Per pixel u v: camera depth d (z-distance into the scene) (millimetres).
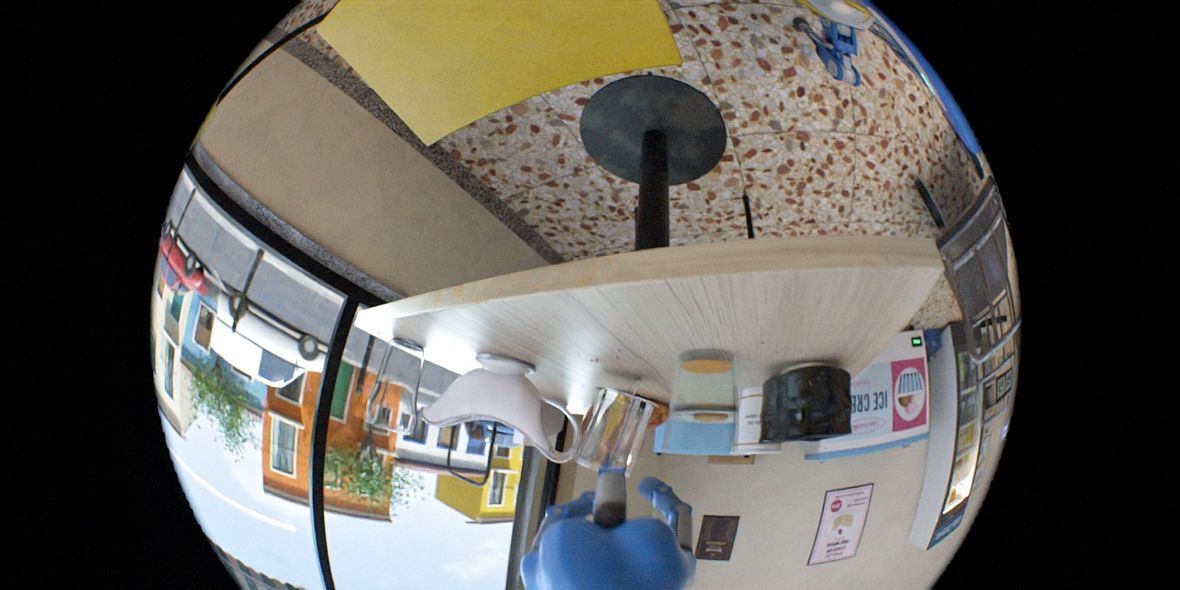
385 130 684
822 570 1306
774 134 657
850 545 1261
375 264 722
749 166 809
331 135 515
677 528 172
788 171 766
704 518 2170
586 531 134
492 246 1127
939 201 421
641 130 763
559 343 324
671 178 933
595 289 207
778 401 271
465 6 167
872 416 1288
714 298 191
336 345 682
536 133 846
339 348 691
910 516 913
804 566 1447
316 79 362
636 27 204
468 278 1026
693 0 328
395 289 782
